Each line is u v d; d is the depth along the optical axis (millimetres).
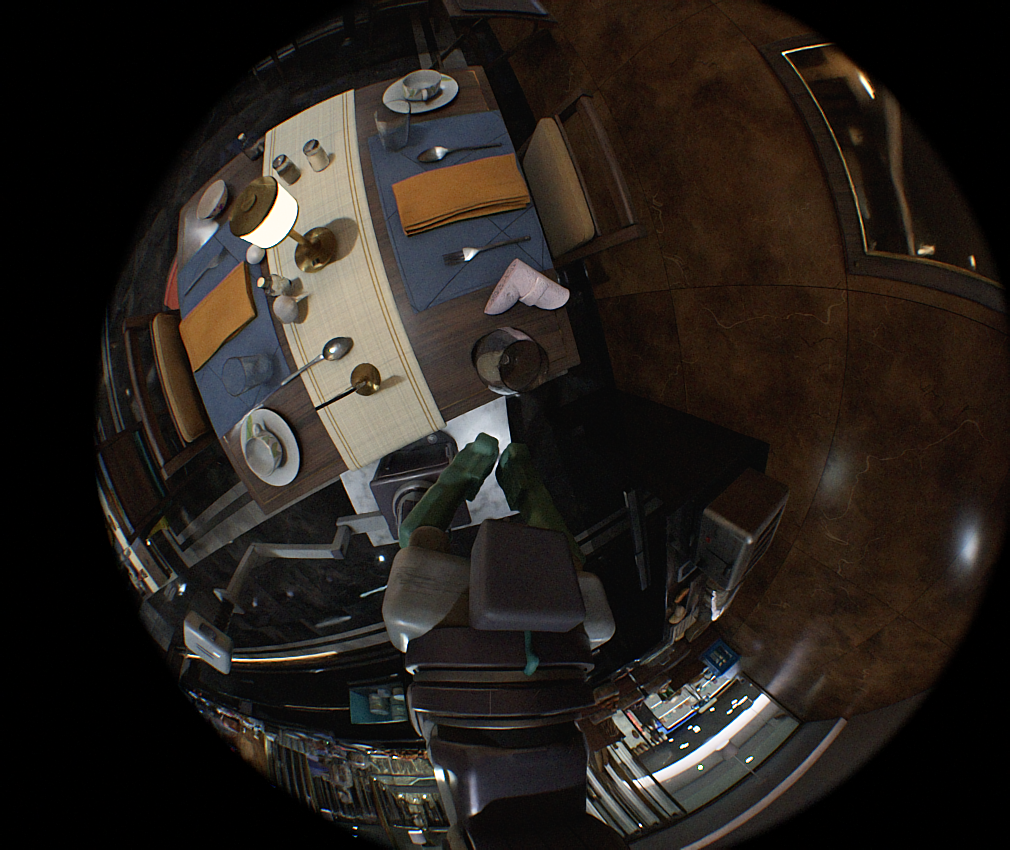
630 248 888
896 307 201
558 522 143
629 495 809
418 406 479
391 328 415
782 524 716
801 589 640
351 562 1161
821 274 353
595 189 846
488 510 837
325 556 359
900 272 152
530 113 777
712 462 739
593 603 88
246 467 313
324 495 1021
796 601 665
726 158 376
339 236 309
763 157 294
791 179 276
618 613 1448
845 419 422
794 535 666
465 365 499
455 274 435
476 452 167
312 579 1045
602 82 424
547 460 1538
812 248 339
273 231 141
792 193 299
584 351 1439
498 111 320
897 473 277
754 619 953
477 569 68
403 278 396
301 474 391
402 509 360
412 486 476
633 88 381
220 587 579
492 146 358
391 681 1068
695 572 876
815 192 246
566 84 519
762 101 168
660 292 878
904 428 250
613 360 1381
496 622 55
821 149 150
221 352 231
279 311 257
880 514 328
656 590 998
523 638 58
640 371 1214
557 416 1370
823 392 470
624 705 999
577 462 1254
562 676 54
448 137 315
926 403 178
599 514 1299
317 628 1095
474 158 359
